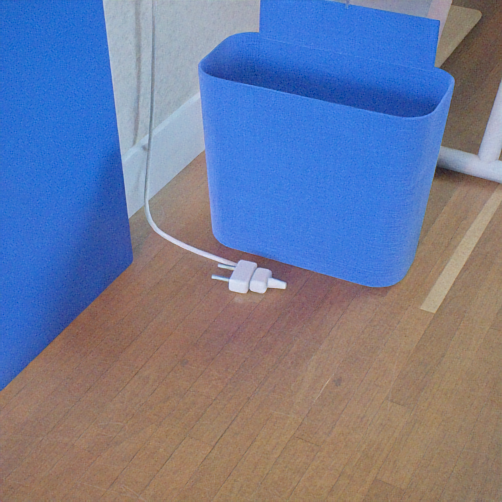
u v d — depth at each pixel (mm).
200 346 946
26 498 803
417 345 945
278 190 1000
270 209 1017
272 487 810
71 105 909
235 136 989
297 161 972
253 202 1022
